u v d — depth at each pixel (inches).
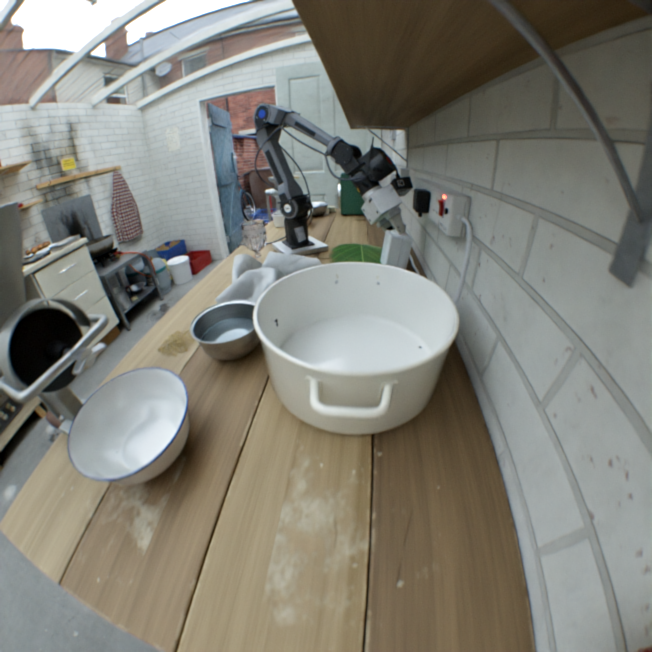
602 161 4.38
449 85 11.04
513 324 9.94
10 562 17.56
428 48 6.84
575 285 6.18
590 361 5.46
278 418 12.40
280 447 11.07
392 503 8.78
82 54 33.35
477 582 5.84
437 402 12.76
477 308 13.77
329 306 18.62
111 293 70.53
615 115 3.46
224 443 11.16
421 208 19.55
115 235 90.59
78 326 9.11
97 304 65.50
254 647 4.54
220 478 9.70
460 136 14.42
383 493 9.16
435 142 20.17
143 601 5.13
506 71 7.39
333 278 17.47
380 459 10.43
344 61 8.83
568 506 5.08
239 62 76.13
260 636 4.87
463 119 13.46
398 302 17.24
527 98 6.89
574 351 6.17
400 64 8.87
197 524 7.95
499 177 10.39
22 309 6.29
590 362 5.46
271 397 13.52
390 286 17.04
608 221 4.62
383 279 17.04
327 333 17.69
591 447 4.88
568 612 3.26
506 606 4.89
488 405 11.63
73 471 8.80
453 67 8.33
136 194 98.45
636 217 3.49
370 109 20.18
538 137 6.93
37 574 18.44
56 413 11.40
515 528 7.25
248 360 15.95
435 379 11.18
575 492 5.00
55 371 6.63
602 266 5.03
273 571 6.76
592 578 3.18
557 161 6.25
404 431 11.52
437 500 8.66
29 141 43.65
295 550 7.42
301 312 17.64
